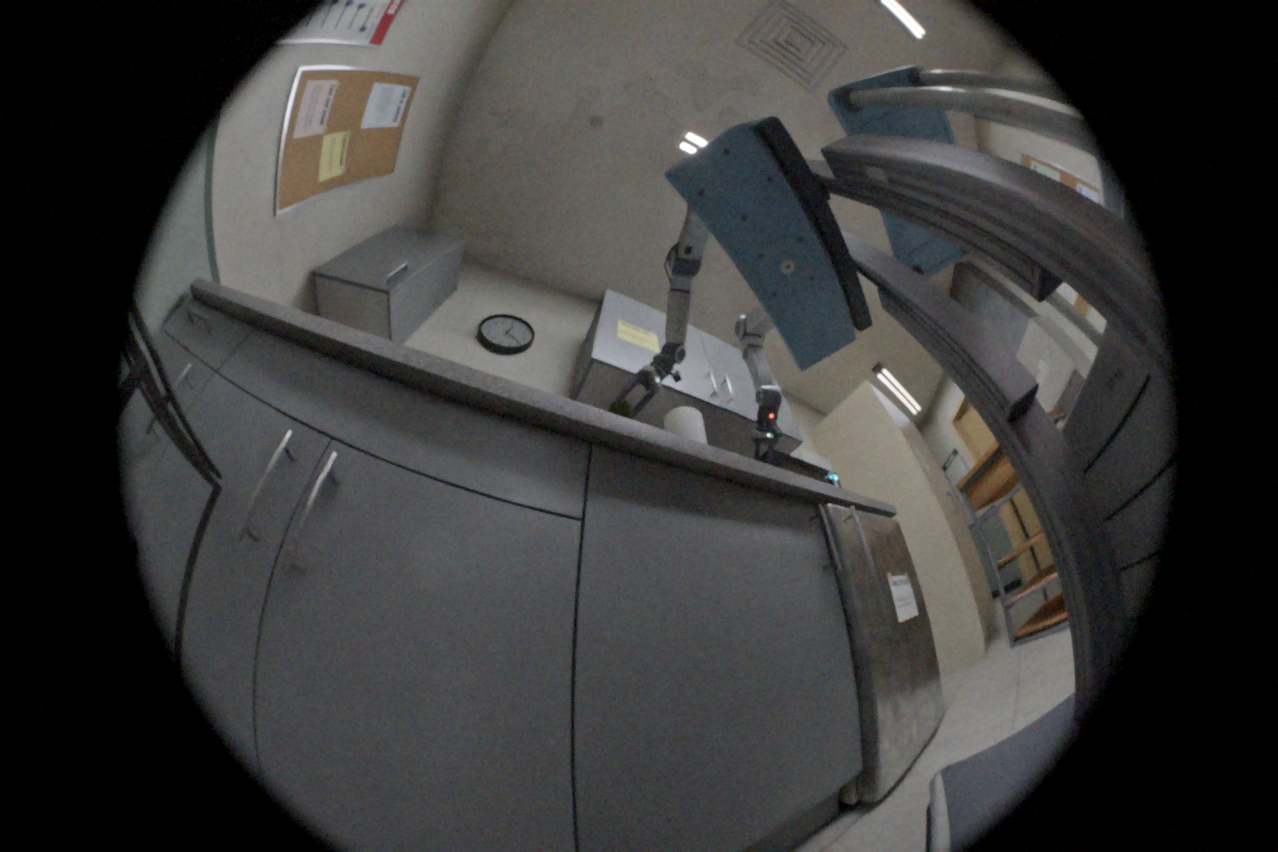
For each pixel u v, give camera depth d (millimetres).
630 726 248
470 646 240
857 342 2298
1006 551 1459
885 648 439
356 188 652
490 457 405
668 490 526
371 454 307
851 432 1983
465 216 1493
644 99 1062
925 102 110
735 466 590
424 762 115
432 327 1219
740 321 999
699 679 324
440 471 352
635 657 317
